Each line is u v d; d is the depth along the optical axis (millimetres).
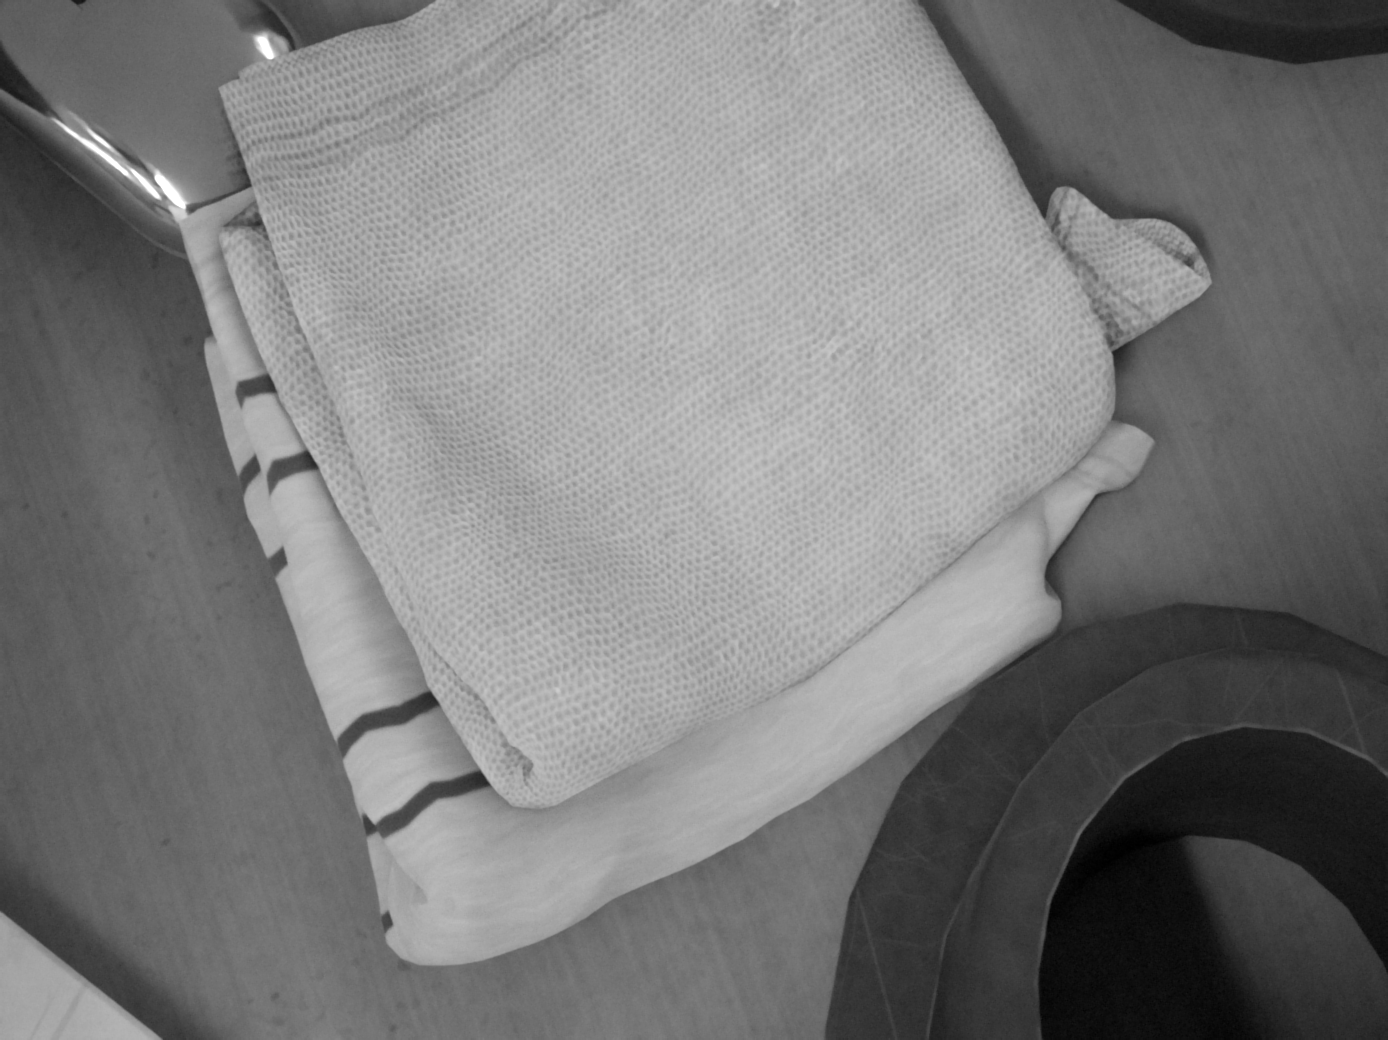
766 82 886
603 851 840
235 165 880
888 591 850
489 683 826
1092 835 787
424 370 868
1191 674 765
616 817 843
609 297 874
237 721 868
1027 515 861
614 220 881
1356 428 880
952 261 868
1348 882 837
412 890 837
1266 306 888
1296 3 885
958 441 851
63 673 871
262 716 868
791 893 856
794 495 862
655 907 856
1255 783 806
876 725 853
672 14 894
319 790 864
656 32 894
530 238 884
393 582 853
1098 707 765
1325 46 894
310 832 861
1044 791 759
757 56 888
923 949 831
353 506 859
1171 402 882
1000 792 840
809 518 860
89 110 878
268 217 867
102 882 859
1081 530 875
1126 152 897
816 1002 850
